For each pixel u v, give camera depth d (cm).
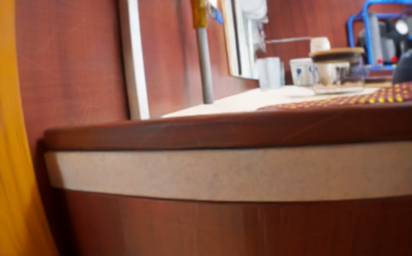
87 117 19.9
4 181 11.5
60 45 17.1
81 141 13.8
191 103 43.0
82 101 19.4
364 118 8.9
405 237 8.9
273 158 10.4
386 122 8.6
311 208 10.2
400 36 117.1
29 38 14.4
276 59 164.2
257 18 104.1
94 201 14.3
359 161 9.2
